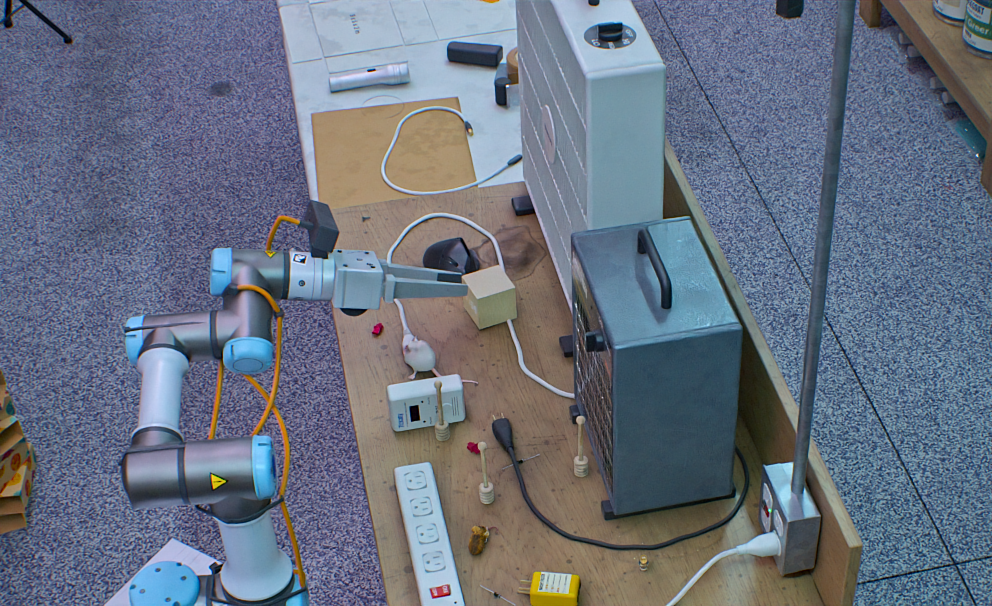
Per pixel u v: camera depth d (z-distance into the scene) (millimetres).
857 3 5060
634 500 2243
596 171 2242
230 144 4507
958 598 3279
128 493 1861
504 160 3136
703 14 5008
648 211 2310
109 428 3667
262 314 2020
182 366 1990
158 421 1911
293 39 3483
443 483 2335
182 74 4790
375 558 3375
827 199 1803
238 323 2004
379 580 3330
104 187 4366
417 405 2384
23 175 4417
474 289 2552
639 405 2123
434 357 2488
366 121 3244
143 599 2001
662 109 2198
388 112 3267
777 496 2119
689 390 2126
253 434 1991
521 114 2756
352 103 3294
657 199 2299
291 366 3817
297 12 3571
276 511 3474
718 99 4646
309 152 3166
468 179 3091
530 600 2161
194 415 3696
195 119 4605
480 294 2543
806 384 1993
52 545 3403
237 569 1975
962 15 4540
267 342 2009
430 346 2554
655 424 2153
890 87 4694
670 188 2632
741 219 4222
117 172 4417
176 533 3428
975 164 4405
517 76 3281
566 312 2612
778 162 4412
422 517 2239
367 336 2573
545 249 2733
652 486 2233
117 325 3935
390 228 2781
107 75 4797
